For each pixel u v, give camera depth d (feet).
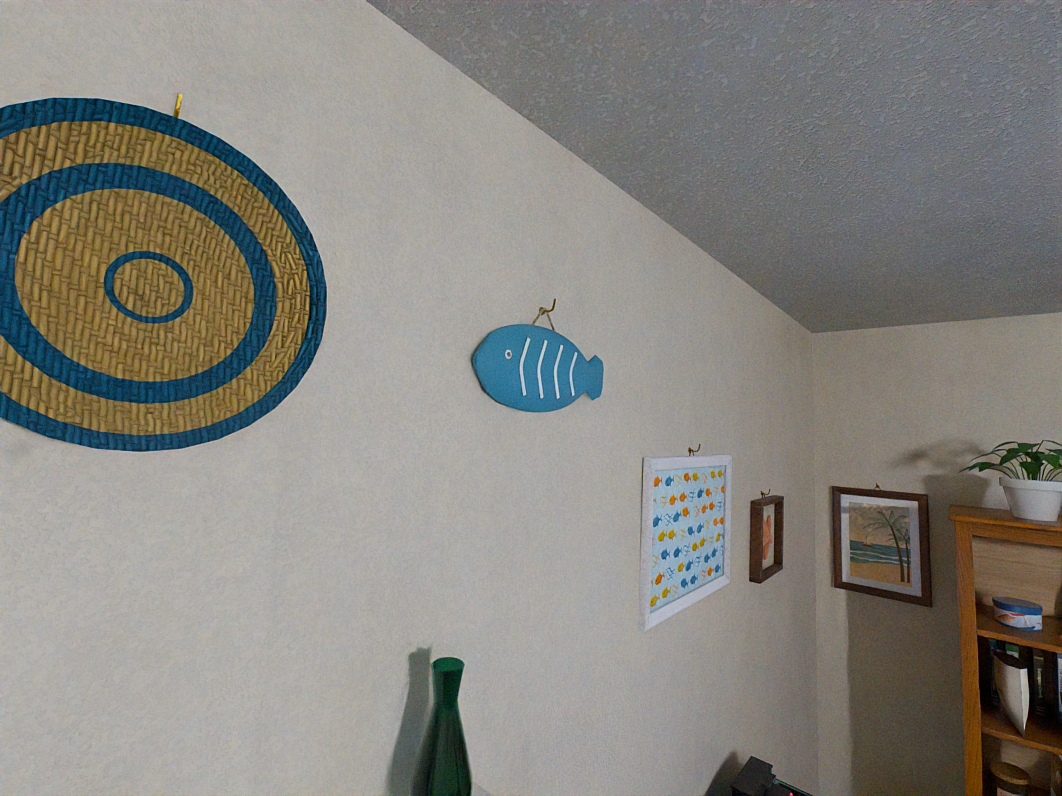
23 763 1.117
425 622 1.963
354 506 1.757
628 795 3.039
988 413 5.910
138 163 1.258
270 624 1.529
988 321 5.997
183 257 1.365
